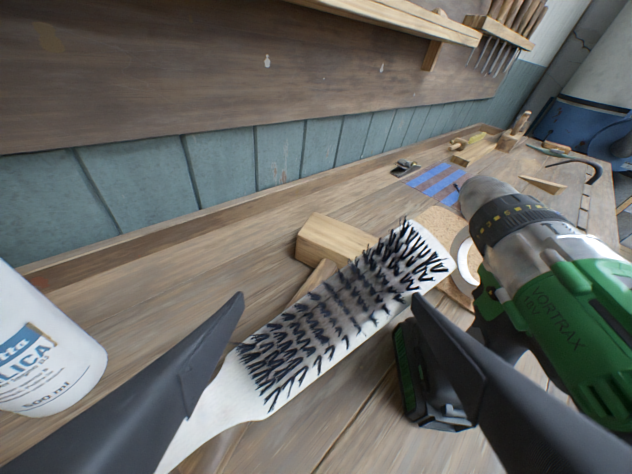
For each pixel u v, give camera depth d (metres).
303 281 0.361
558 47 1.973
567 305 0.117
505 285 0.155
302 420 0.233
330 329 0.140
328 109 0.553
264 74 0.405
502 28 0.806
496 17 0.871
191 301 0.310
